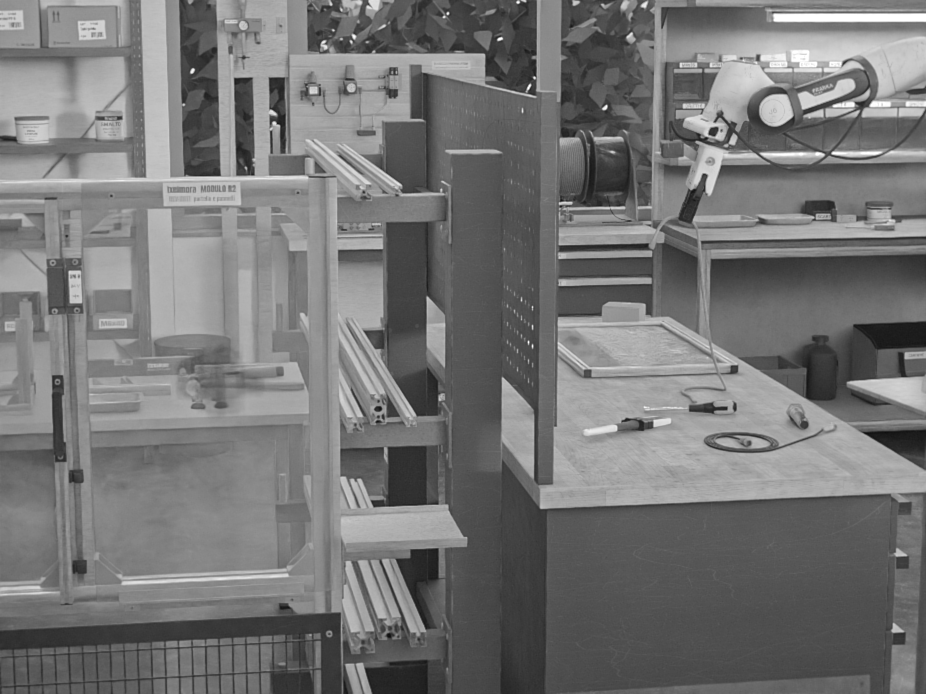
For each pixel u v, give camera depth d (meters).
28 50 6.824
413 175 4.404
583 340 4.817
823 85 3.795
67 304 2.811
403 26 10.426
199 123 9.983
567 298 7.185
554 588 3.393
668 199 7.622
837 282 7.806
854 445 3.648
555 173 3.244
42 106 7.273
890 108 7.539
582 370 4.325
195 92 9.656
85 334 2.861
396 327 4.464
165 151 7.382
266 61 7.339
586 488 3.337
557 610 3.402
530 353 3.593
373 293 7.622
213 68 9.322
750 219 7.415
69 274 2.803
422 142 4.393
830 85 3.796
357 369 3.671
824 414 3.930
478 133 4.117
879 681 3.534
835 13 7.595
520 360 3.698
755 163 7.413
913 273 7.854
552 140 3.232
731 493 3.384
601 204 11.036
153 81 7.325
